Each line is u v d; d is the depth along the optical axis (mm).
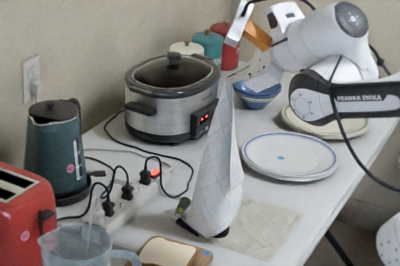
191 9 2916
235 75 1686
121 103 2613
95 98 2457
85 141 2289
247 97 2496
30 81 2123
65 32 2225
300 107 1404
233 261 1806
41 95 2195
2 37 1984
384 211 3282
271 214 1991
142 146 2281
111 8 2414
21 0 2016
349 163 2257
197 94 2259
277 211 2005
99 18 2367
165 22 2755
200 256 1785
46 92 2213
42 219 1628
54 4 2147
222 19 3194
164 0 2710
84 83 2379
